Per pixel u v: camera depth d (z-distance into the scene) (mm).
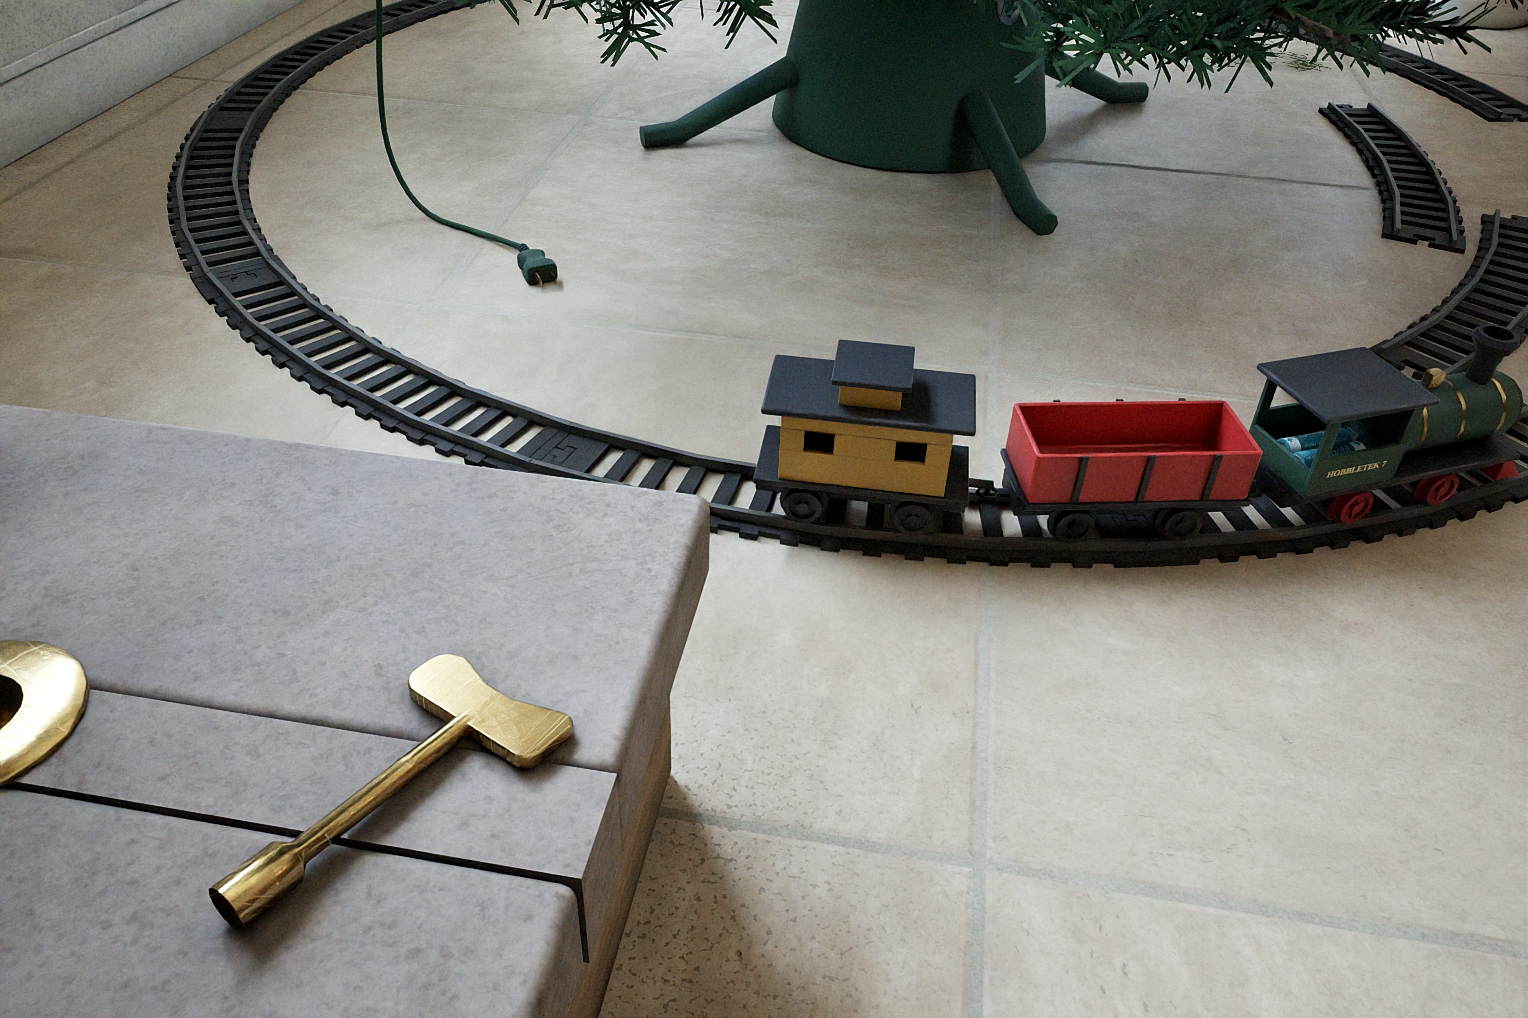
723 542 735
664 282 1010
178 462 507
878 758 602
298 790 372
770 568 717
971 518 762
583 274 1017
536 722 389
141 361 882
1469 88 1489
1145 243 1104
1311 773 603
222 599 440
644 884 538
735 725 616
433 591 447
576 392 867
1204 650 672
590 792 375
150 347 899
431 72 1426
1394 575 730
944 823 571
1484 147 1336
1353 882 551
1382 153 1304
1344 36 630
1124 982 507
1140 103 1419
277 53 1428
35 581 445
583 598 447
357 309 956
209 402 841
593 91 1391
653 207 1133
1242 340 962
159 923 334
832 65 1209
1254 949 522
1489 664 670
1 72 1143
